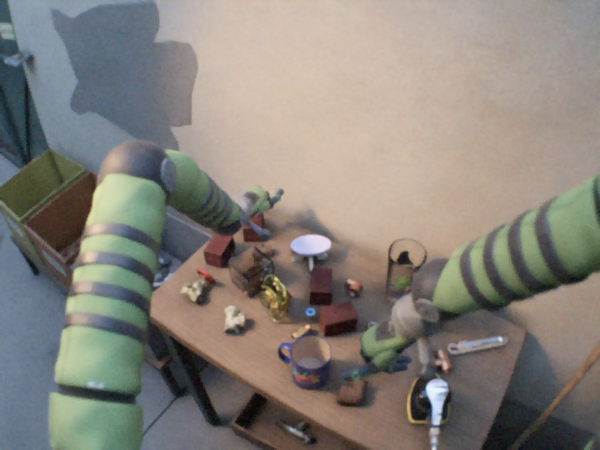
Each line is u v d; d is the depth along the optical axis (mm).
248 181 1305
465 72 739
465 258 425
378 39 798
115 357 412
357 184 1073
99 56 1337
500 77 703
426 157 911
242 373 941
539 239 336
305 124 1046
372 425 850
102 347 409
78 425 362
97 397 386
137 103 1378
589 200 289
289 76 979
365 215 1122
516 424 1298
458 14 673
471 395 884
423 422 839
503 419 1322
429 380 842
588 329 900
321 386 915
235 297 1088
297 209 1258
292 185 1208
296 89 993
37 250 1758
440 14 693
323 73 923
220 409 1691
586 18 533
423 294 488
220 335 1010
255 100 1086
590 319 881
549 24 583
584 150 680
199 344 992
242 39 981
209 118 1226
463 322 1023
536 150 746
